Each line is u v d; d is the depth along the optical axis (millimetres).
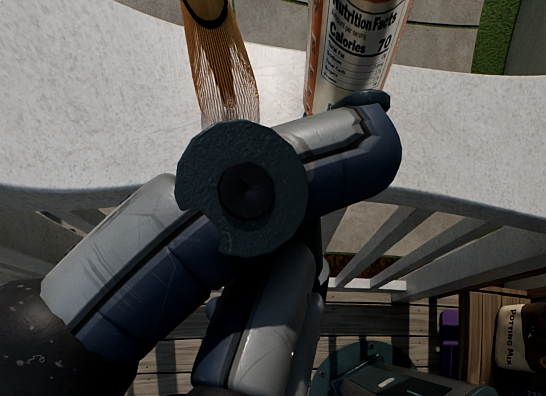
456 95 218
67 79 184
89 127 189
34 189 192
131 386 1095
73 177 193
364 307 1158
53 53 182
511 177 235
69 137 189
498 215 253
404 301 1134
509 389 1029
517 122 228
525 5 1028
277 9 940
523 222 260
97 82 186
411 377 690
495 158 231
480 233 419
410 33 1005
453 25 1024
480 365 1002
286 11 944
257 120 204
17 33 180
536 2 995
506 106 225
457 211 258
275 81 200
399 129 217
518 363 856
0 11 179
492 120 225
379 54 138
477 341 982
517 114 227
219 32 143
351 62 140
